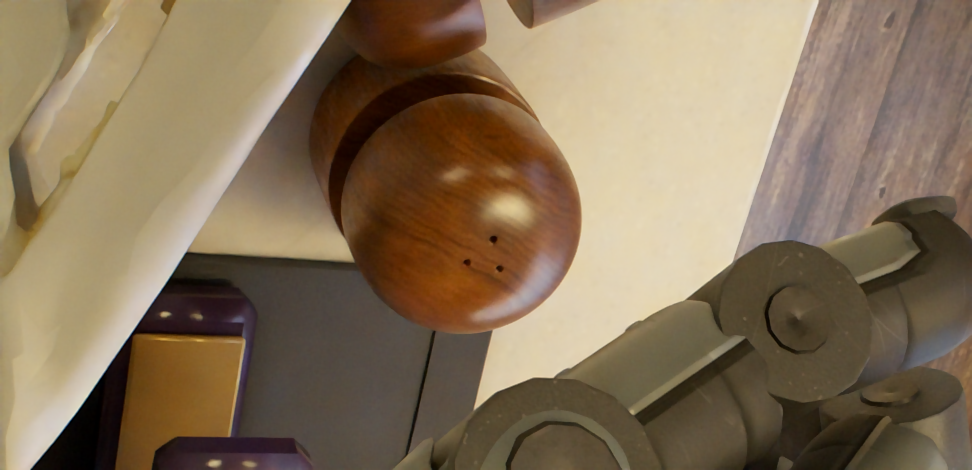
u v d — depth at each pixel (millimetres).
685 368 243
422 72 493
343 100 499
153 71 354
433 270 476
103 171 356
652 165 555
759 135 561
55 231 358
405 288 479
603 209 557
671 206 563
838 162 1707
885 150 1717
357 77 501
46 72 377
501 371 572
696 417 242
